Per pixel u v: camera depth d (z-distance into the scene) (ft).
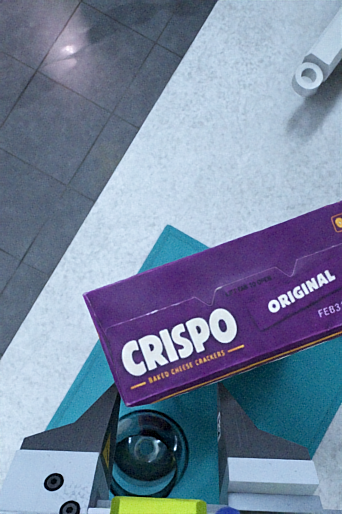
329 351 1.314
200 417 1.288
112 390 0.684
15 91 4.158
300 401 1.301
